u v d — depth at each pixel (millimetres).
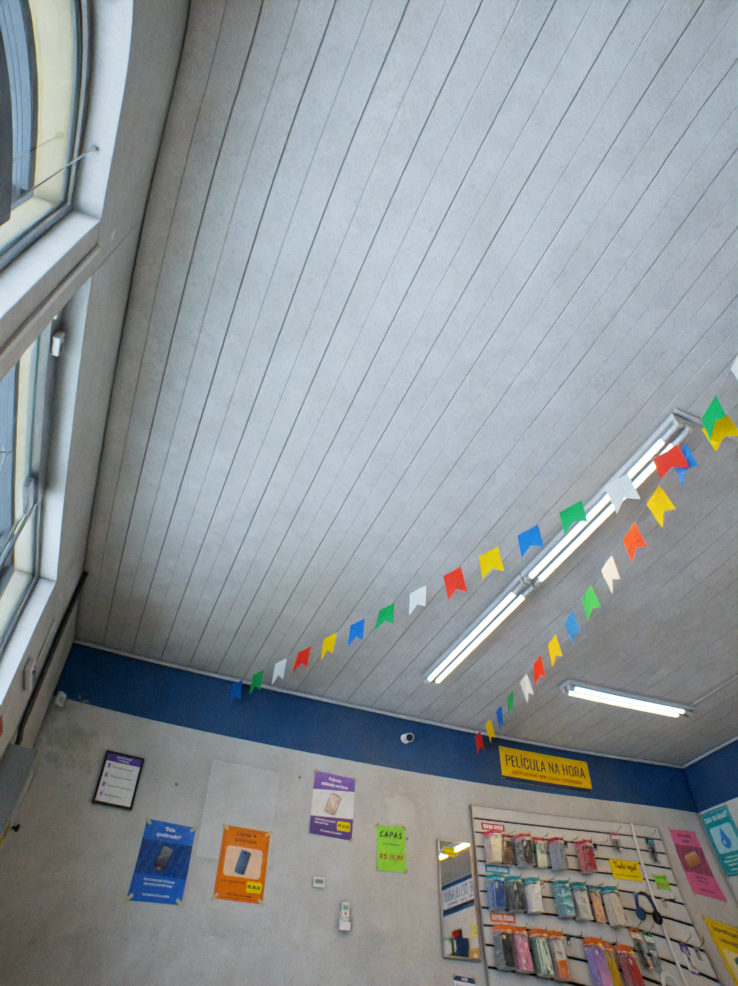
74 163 1498
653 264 2203
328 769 4076
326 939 3312
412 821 4042
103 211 1618
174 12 1576
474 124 1900
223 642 3944
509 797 4468
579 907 3965
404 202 2073
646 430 2725
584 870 4183
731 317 2335
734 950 4369
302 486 2986
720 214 2062
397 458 2855
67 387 2003
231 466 2906
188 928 3098
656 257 2183
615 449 2803
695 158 1940
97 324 1996
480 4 1676
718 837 4831
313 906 3408
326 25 1714
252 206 2086
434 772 4378
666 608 3646
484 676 4196
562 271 2232
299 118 1894
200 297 2318
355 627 3484
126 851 3223
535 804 4508
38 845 3087
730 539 3220
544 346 2443
